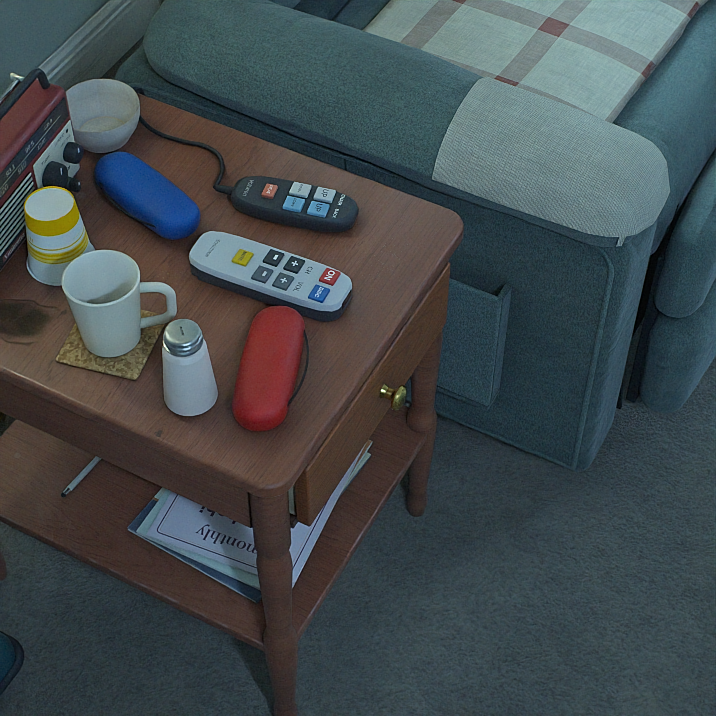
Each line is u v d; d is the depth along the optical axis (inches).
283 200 68.02
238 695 78.80
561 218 69.31
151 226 66.75
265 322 62.42
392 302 65.14
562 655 80.36
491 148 69.77
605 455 88.99
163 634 81.14
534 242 72.92
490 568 83.89
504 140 69.75
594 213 68.55
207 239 66.13
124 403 61.49
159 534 74.45
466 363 79.54
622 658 80.25
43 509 76.12
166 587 73.16
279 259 65.18
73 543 74.80
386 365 64.99
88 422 64.34
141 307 64.93
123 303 60.11
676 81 80.09
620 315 74.44
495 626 81.50
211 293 65.47
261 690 78.99
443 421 90.62
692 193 77.94
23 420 67.35
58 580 83.33
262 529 62.36
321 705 78.43
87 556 74.31
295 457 59.72
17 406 66.65
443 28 82.77
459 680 79.39
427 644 80.78
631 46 81.07
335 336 63.87
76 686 79.12
